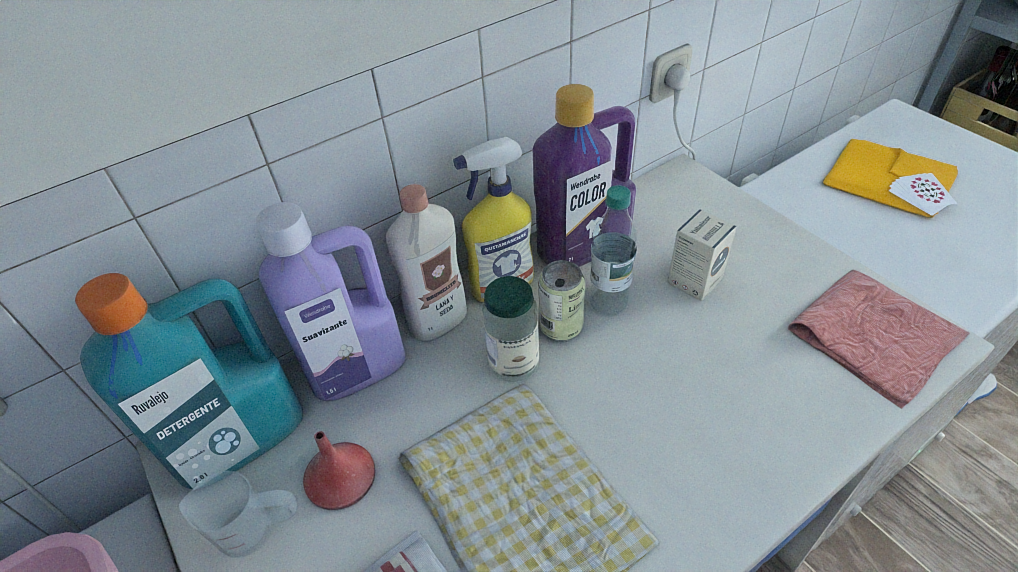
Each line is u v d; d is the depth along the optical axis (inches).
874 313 37.79
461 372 36.74
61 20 12.22
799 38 50.01
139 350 26.24
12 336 27.74
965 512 65.33
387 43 16.42
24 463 31.70
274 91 15.43
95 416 32.53
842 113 61.95
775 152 58.69
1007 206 47.09
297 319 30.43
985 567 61.70
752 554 29.11
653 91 42.90
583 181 36.63
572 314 36.05
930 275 42.97
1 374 28.42
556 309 35.48
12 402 29.48
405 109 32.77
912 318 37.38
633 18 38.36
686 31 41.80
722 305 39.08
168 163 27.33
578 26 36.18
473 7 17.27
